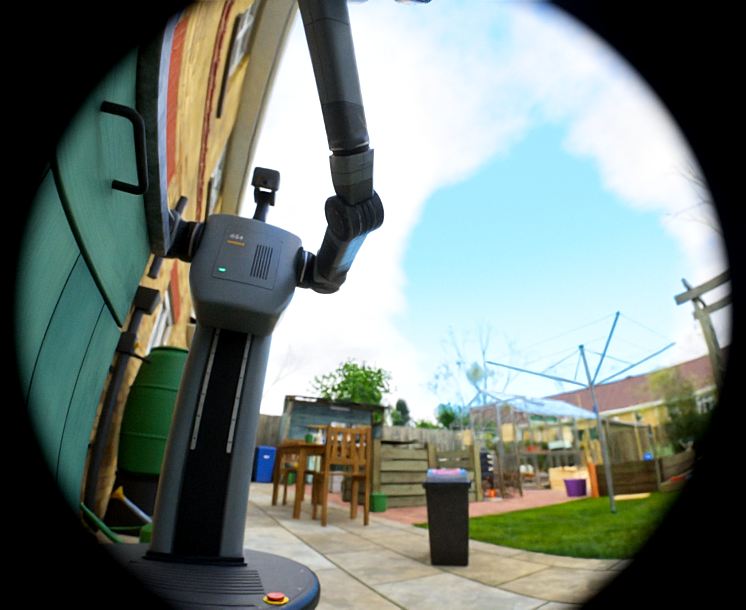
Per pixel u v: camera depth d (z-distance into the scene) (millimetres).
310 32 455
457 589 1204
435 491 1701
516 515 3091
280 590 576
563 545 1758
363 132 556
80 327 302
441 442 11183
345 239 677
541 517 2851
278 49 3487
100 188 271
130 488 1696
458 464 5137
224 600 490
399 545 2009
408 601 1094
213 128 2864
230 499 769
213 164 3528
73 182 217
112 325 405
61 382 274
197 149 2505
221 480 778
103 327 372
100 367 387
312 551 1793
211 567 663
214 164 3597
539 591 1085
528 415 6662
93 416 386
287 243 937
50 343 240
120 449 1818
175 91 1519
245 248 861
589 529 2076
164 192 426
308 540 2068
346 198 621
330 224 695
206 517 728
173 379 2027
